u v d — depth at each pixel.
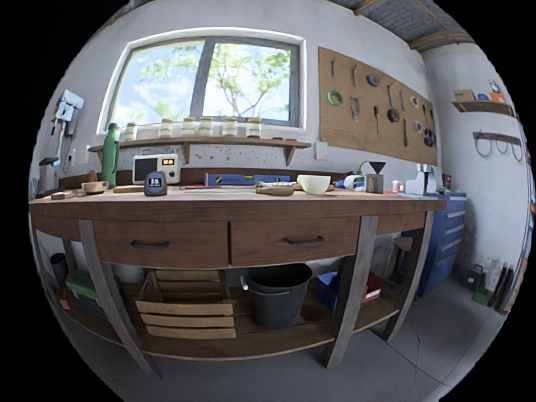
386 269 1.324
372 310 0.898
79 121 0.679
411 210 0.644
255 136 1.012
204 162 1.061
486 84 0.640
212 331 0.666
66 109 0.375
